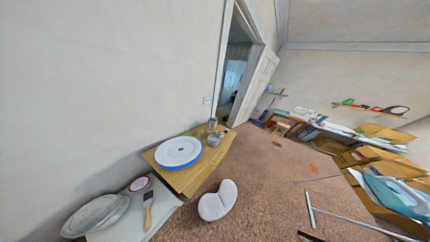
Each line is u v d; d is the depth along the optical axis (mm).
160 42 353
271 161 1476
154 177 688
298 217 887
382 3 734
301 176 1310
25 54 193
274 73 2053
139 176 665
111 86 315
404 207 421
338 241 783
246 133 2127
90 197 467
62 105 261
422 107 1338
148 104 443
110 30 256
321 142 2010
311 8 887
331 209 993
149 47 337
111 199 462
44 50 205
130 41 294
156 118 518
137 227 469
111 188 536
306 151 1862
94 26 235
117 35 269
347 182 1339
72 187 385
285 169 1377
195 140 628
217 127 943
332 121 1970
